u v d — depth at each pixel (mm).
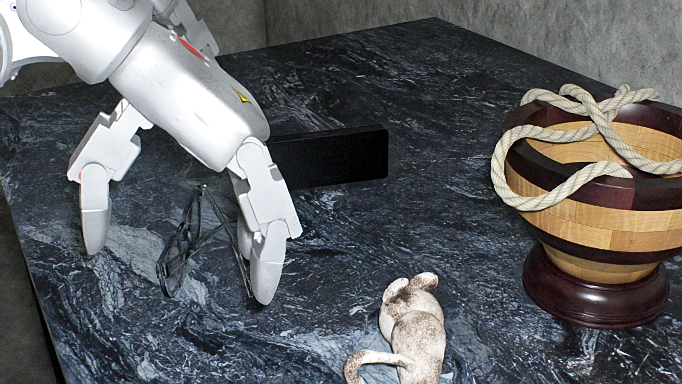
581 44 1223
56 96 1112
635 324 608
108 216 426
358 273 690
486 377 565
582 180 519
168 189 843
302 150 814
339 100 1068
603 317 603
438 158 896
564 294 615
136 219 786
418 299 572
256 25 2434
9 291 1946
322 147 818
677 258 697
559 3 1245
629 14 1119
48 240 752
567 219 555
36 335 1785
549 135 605
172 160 909
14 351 1734
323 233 753
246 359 589
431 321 551
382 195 819
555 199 523
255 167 402
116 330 624
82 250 735
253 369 579
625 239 544
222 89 391
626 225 536
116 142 407
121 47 373
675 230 541
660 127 644
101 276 694
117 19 371
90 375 576
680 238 548
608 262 568
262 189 407
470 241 733
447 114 1014
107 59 373
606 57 1181
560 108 658
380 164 843
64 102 1089
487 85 1108
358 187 837
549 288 625
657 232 539
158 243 743
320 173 832
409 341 543
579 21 1214
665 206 524
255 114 401
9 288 1958
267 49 1284
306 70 1184
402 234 747
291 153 812
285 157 813
